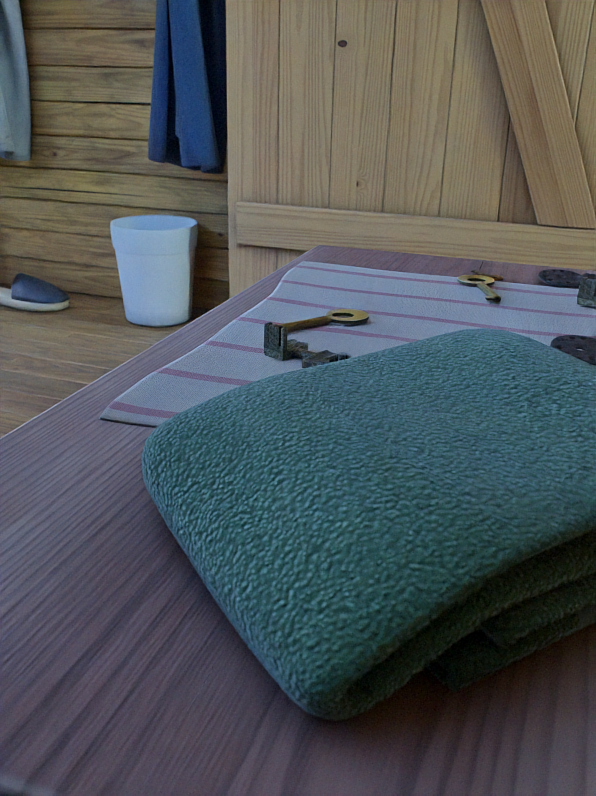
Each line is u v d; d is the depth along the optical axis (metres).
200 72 1.806
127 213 2.200
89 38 2.046
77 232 2.279
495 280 0.736
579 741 0.225
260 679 0.245
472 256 1.720
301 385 0.336
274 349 0.515
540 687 0.244
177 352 0.528
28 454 0.384
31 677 0.244
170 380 0.476
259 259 1.919
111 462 0.378
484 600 0.240
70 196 2.243
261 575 0.252
